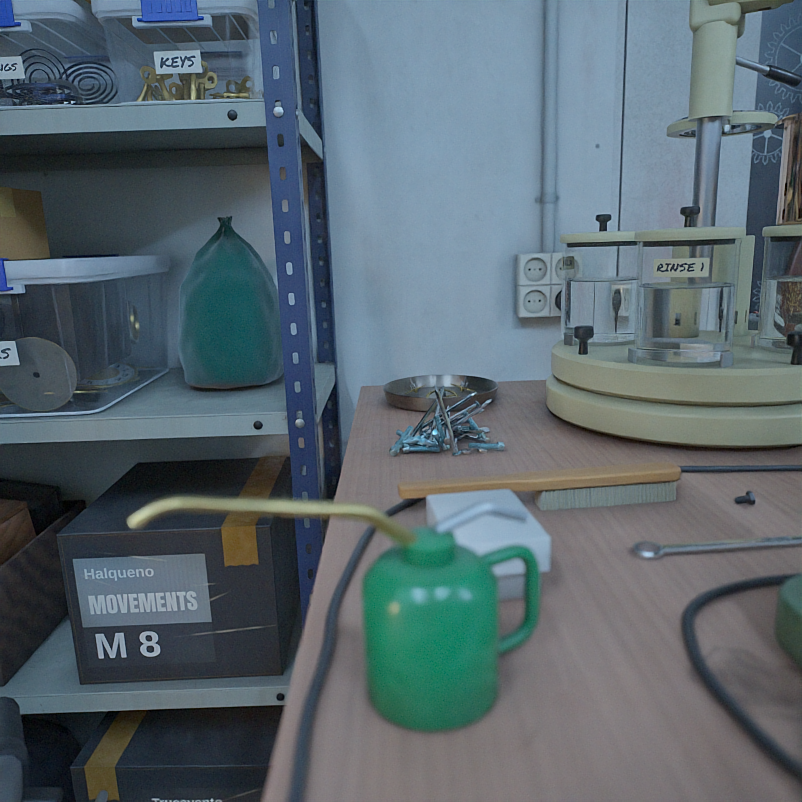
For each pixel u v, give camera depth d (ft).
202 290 3.315
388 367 4.277
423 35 3.858
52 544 3.873
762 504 1.797
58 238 4.086
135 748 3.668
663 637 1.219
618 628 1.252
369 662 1.037
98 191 4.028
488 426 2.641
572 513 1.781
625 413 2.321
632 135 3.988
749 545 1.540
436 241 4.109
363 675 1.141
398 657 0.984
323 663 1.145
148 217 4.064
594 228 4.101
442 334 4.234
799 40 3.881
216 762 3.548
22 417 3.052
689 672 1.119
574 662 1.156
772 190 4.061
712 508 1.782
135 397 3.392
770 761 0.926
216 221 4.072
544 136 3.929
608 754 0.948
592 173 4.031
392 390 3.211
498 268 4.148
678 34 3.870
